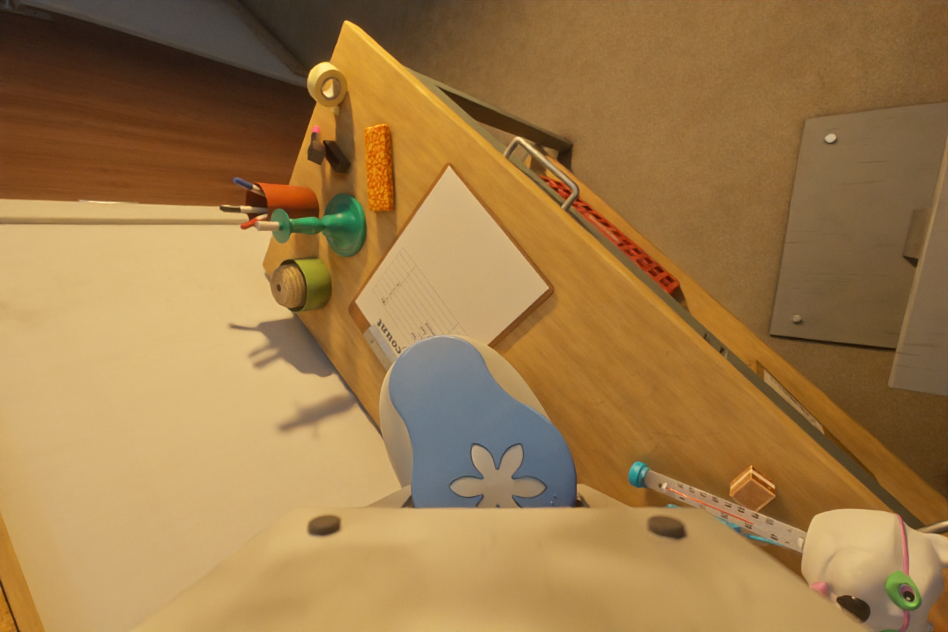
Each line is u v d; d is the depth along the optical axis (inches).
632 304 17.49
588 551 2.56
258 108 54.84
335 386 30.26
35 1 43.31
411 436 6.16
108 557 17.62
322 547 2.71
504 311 21.04
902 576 11.13
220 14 72.11
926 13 32.14
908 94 33.79
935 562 11.25
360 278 27.07
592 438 19.80
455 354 6.70
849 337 38.61
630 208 47.86
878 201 35.73
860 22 34.51
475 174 20.59
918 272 17.50
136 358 23.92
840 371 39.86
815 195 37.97
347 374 29.95
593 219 38.21
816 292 39.33
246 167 43.69
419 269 23.75
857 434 34.40
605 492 19.97
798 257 39.57
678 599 2.03
